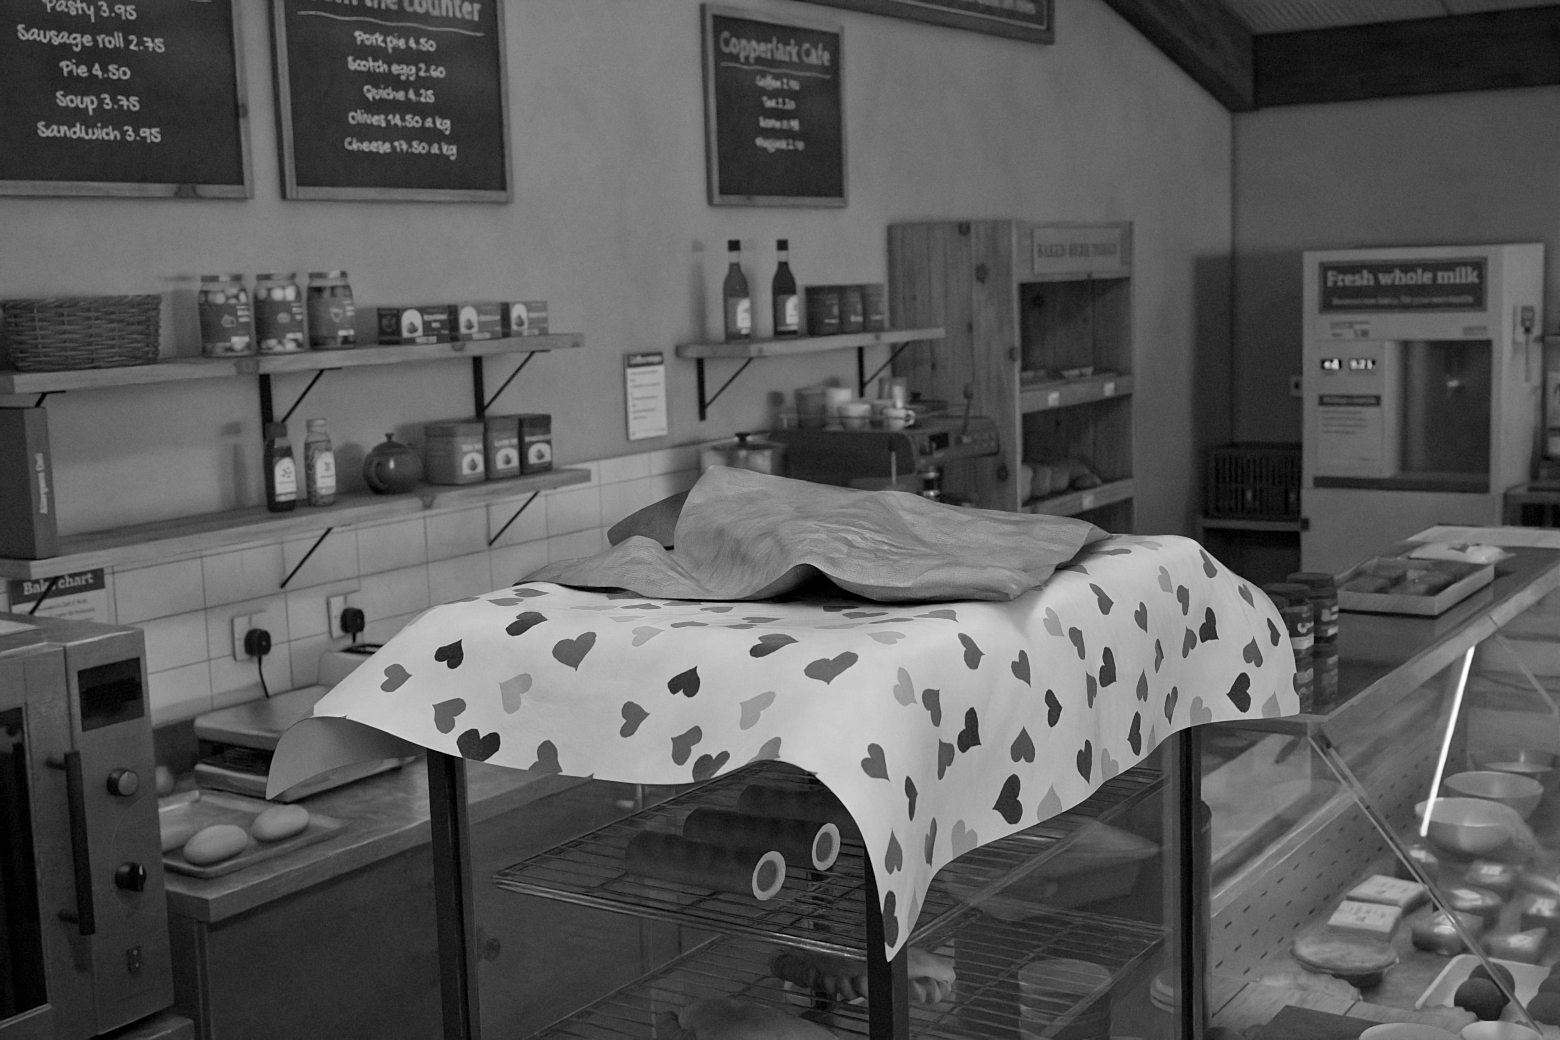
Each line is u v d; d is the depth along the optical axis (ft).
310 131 12.448
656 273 15.645
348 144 12.728
